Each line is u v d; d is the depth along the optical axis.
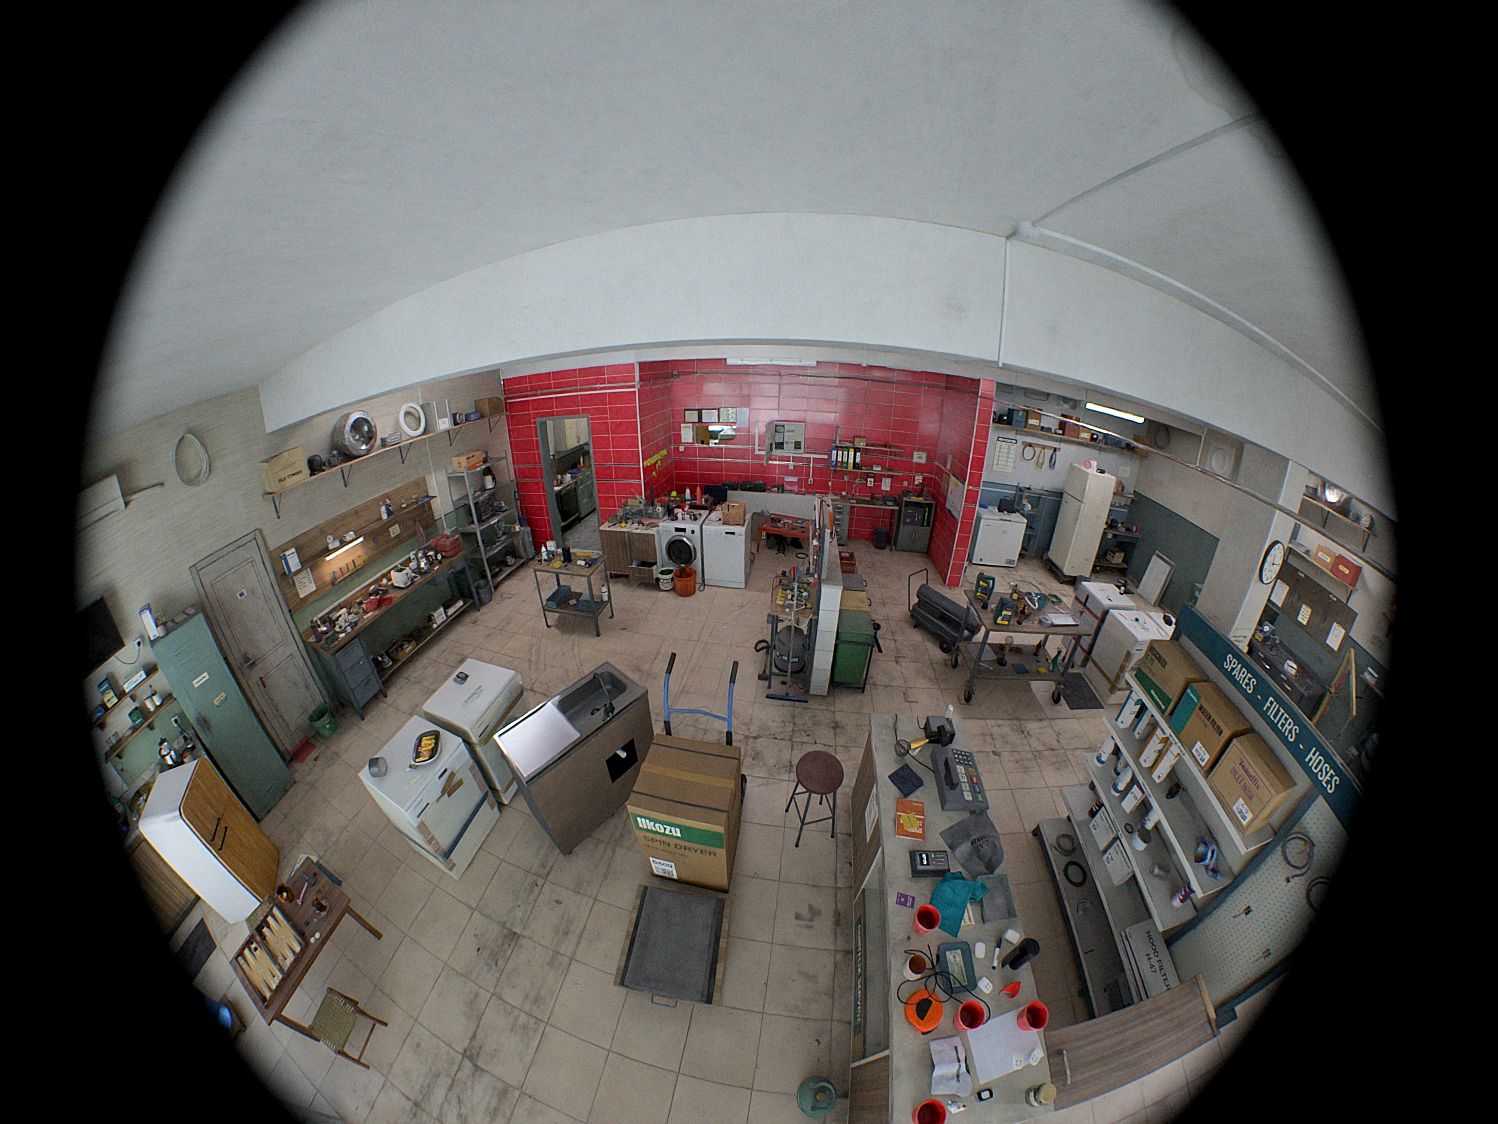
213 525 1.729
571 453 8.097
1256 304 0.558
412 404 3.885
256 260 0.524
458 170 0.640
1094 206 0.638
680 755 2.208
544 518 6.544
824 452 6.727
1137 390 1.124
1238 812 0.732
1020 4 0.205
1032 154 0.547
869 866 1.855
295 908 1.131
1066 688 3.579
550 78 0.433
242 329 0.870
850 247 1.213
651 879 2.280
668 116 0.619
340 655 2.845
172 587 1.329
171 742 1.100
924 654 4.319
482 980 1.519
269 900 1.159
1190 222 0.456
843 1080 1.214
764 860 2.420
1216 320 0.865
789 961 1.824
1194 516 4.038
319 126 0.281
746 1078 1.262
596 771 2.375
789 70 0.472
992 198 0.818
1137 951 0.994
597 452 5.885
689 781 2.056
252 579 2.150
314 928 1.102
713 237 1.280
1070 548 5.357
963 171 0.722
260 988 0.639
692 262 1.331
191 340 0.630
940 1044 0.831
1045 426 5.683
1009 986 0.936
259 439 2.118
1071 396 4.208
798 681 4.025
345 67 0.207
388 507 3.741
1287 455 0.898
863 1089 0.988
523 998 1.495
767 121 0.648
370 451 3.284
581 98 0.512
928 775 1.920
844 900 2.135
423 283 1.414
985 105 0.451
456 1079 0.985
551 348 1.552
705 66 0.464
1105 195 0.566
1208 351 0.934
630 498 5.956
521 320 1.518
